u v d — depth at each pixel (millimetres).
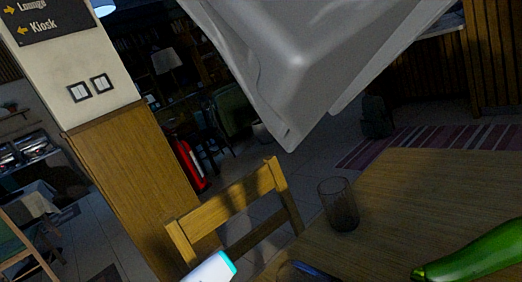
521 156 586
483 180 566
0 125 4726
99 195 4604
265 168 929
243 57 67
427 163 688
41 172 4520
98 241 2951
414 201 587
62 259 2744
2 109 4735
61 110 1356
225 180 3137
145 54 6010
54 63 1336
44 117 5065
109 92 1474
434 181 619
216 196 853
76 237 3297
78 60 1391
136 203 1556
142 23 5989
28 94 4927
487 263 382
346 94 92
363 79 83
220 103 4003
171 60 3648
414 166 698
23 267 3061
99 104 1449
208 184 1979
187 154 1842
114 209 1494
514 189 516
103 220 3466
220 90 4129
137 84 5948
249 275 1666
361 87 85
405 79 2911
